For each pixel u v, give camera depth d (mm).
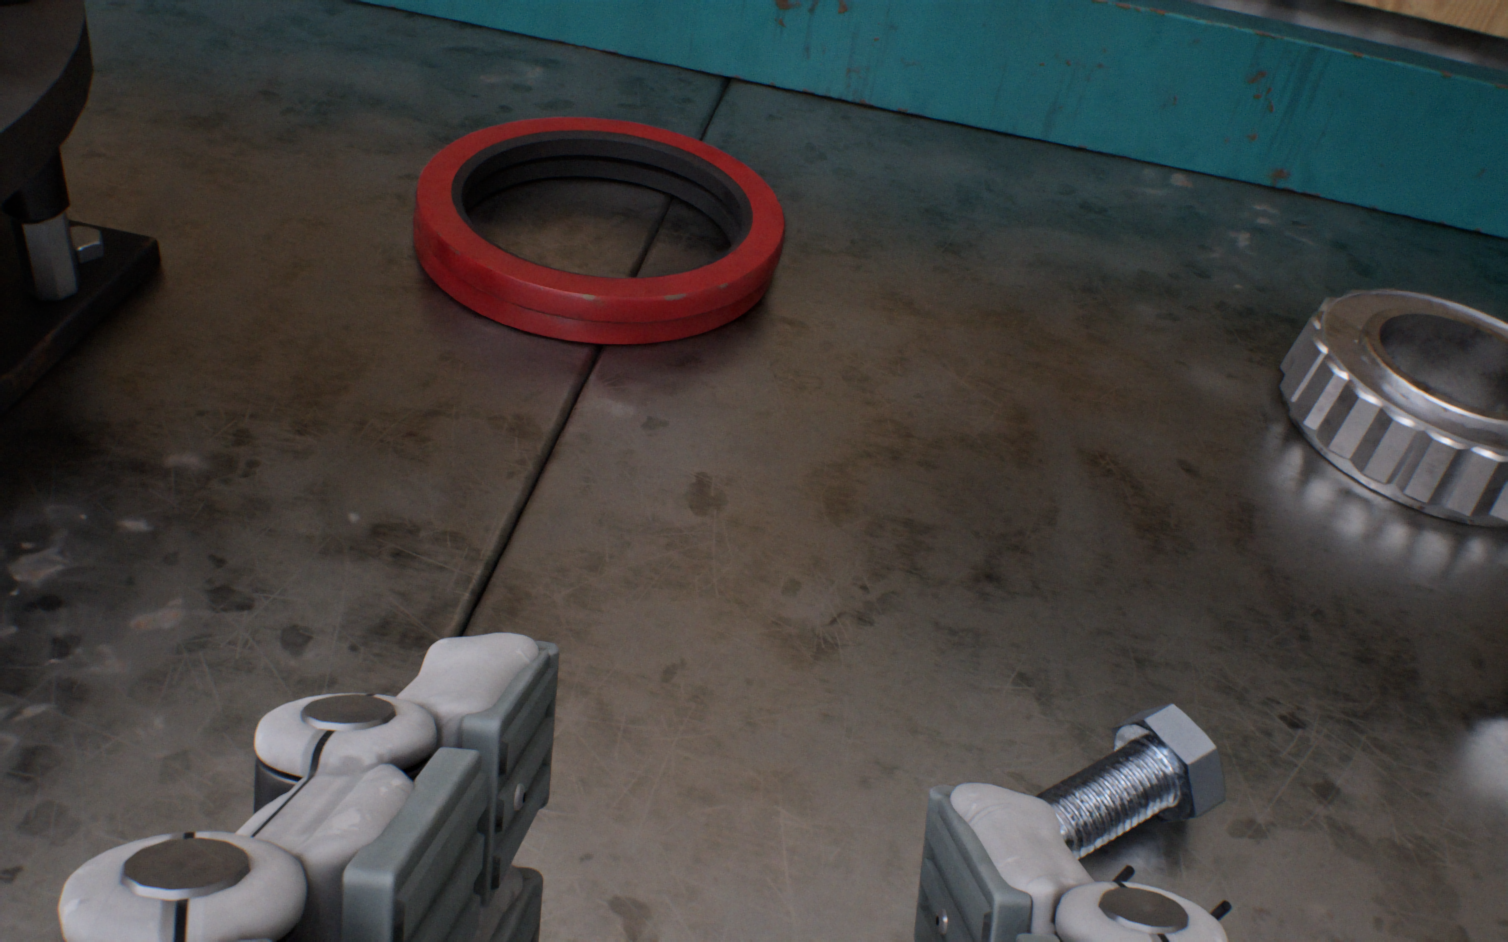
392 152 597
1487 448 471
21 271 467
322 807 98
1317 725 399
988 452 483
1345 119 671
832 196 624
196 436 430
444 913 100
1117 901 118
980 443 487
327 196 559
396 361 476
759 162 641
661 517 430
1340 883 354
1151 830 359
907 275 576
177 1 694
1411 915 349
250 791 330
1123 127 694
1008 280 585
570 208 580
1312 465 505
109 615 367
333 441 437
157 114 595
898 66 694
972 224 621
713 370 499
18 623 360
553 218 571
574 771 348
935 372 519
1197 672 409
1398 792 382
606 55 715
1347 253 652
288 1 713
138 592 375
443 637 378
